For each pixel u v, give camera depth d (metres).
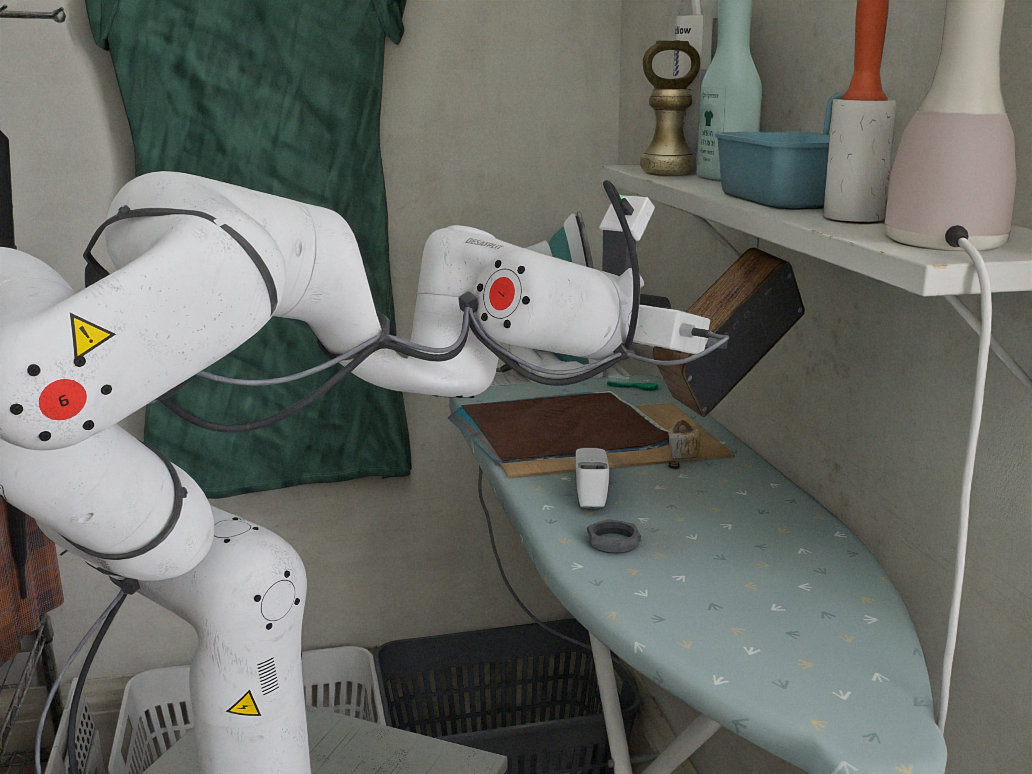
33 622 1.555
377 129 1.655
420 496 1.951
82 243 1.673
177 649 1.929
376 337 0.739
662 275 1.667
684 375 0.969
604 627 0.911
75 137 1.622
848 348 1.128
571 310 0.777
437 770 1.003
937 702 1.007
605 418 1.403
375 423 1.802
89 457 0.660
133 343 0.568
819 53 1.140
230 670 0.801
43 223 1.649
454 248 0.808
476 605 2.051
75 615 1.862
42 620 1.799
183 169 1.614
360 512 1.932
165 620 1.906
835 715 0.771
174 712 1.943
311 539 1.925
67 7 1.563
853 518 1.142
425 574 2.003
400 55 1.701
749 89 1.117
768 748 0.775
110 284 0.558
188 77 1.559
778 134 1.056
